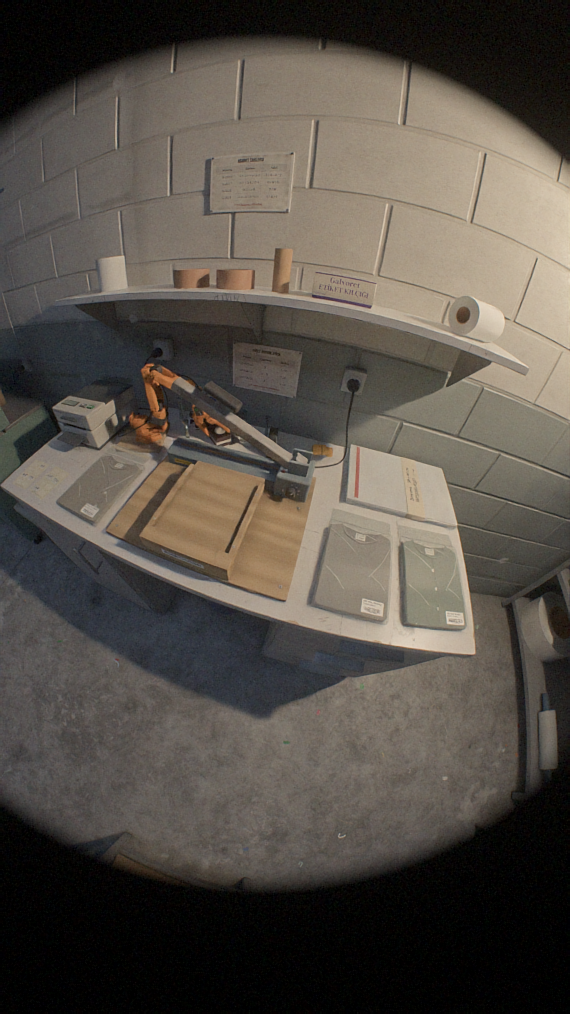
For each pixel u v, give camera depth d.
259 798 0.580
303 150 0.373
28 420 1.120
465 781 0.515
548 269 0.340
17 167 0.424
